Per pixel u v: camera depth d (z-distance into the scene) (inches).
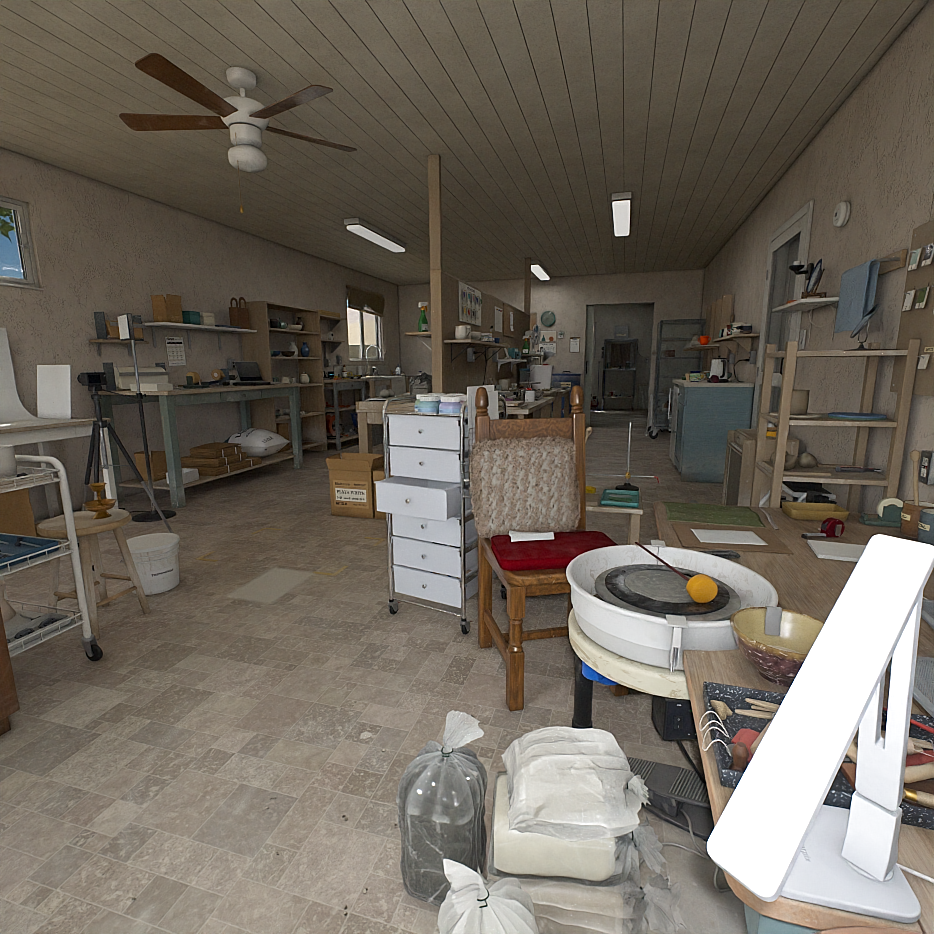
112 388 162.00
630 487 100.34
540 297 348.57
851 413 90.48
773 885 15.02
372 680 72.35
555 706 66.56
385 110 118.24
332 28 89.37
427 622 88.54
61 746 60.18
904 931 21.65
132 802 52.37
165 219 185.76
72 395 157.34
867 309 93.82
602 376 501.62
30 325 145.35
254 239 230.12
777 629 42.59
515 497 74.76
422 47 94.91
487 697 68.46
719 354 230.31
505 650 67.75
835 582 57.28
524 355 254.03
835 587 56.01
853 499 97.80
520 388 224.89
